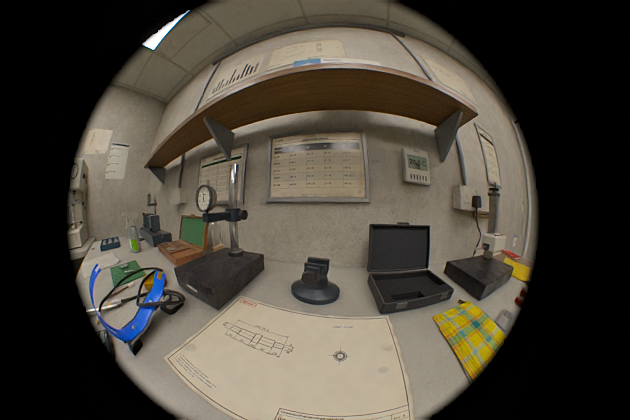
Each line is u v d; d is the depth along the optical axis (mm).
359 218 381
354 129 343
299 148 395
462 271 163
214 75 490
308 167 394
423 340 88
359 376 72
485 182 198
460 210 273
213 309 178
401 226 308
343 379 72
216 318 157
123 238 326
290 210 430
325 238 411
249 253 360
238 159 453
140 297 106
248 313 189
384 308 176
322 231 411
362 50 268
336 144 367
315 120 382
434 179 301
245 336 137
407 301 166
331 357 109
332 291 247
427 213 321
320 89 245
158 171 584
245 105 294
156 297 107
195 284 181
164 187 666
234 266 270
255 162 446
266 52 379
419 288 210
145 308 78
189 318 134
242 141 454
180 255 335
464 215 267
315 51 324
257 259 330
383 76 153
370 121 338
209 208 232
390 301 180
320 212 408
